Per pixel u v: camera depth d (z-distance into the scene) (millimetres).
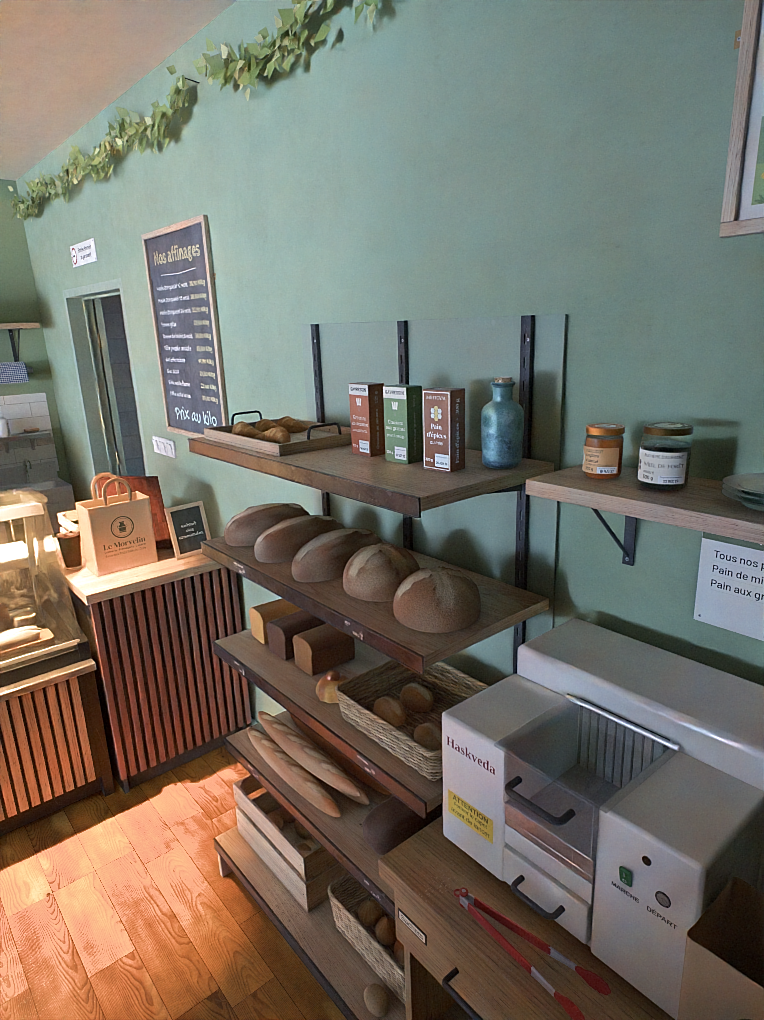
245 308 2351
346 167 1782
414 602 1375
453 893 1155
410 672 1813
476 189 1465
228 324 2472
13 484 4538
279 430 1703
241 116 2118
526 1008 996
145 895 2237
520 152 1361
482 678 1771
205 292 2541
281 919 1942
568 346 1367
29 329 4442
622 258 1240
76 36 2218
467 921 1118
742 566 1181
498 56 1355
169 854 2406
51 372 4560
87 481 4438
